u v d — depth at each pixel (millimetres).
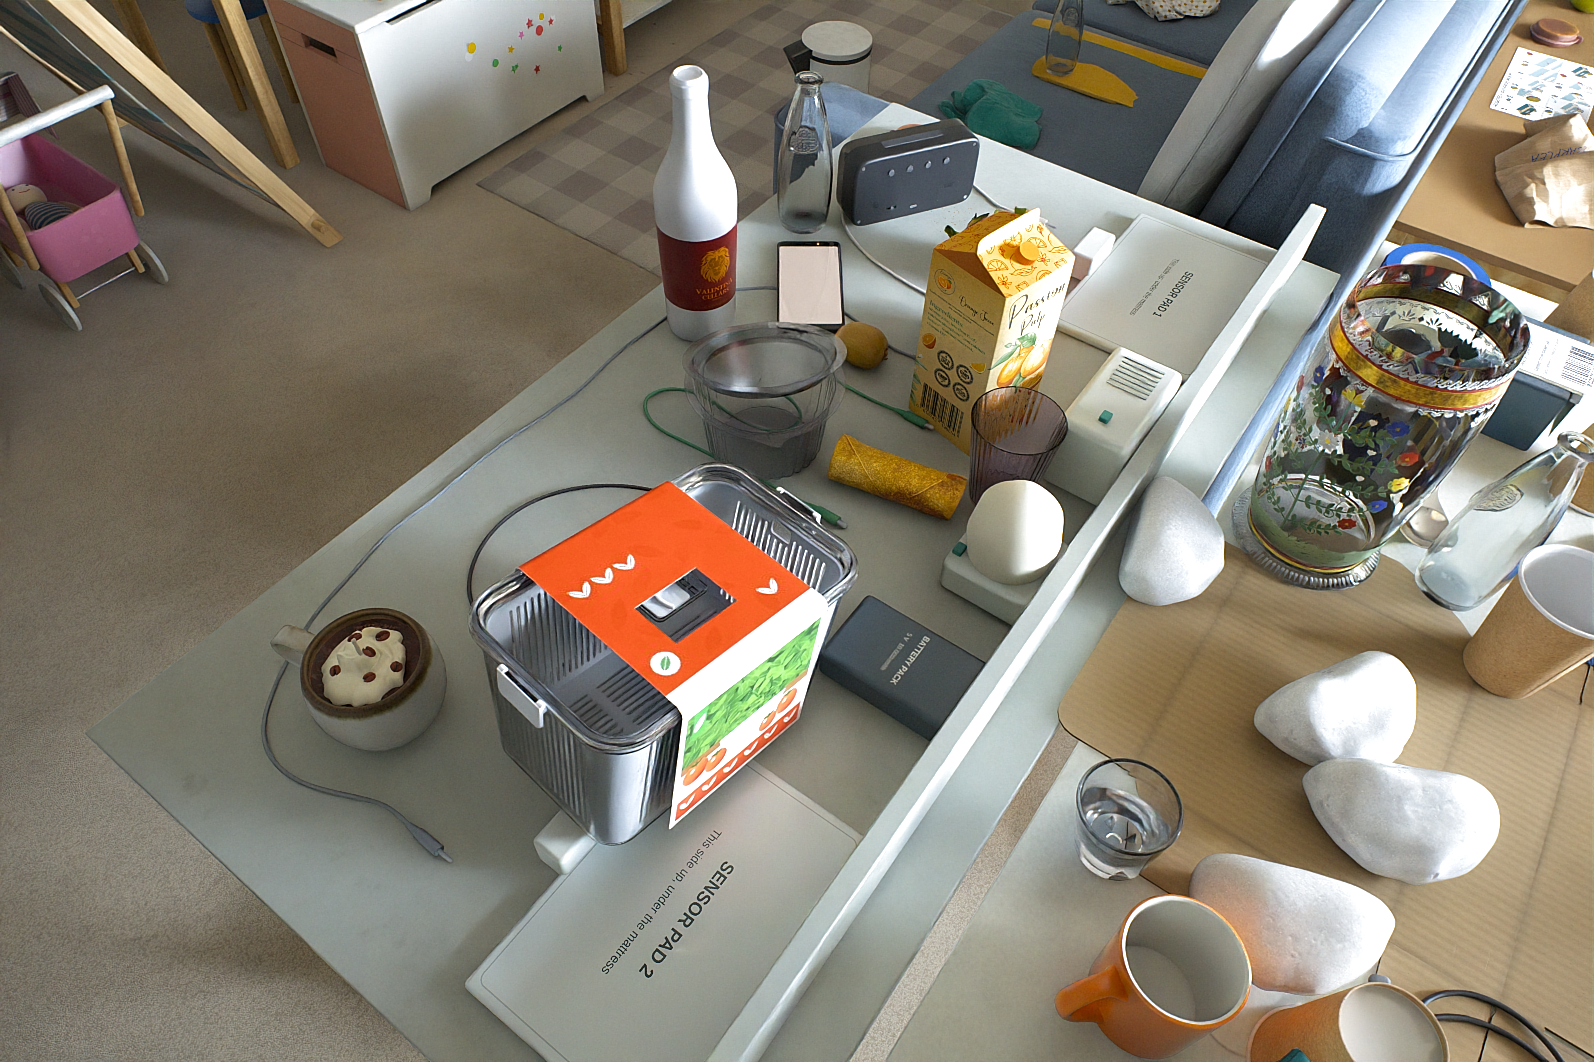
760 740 790
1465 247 1269
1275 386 1448
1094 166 1862
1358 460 817
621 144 2692
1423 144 1342
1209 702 863
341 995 1404
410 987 716
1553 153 1332
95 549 1859
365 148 2438
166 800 797
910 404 1068
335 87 2348
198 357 2171
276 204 2332
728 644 694
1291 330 1162
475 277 2351
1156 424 969
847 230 1256
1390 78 1320
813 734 842
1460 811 748
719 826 781
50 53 2177
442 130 2460
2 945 1436
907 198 1254
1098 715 854
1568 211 1302
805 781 816
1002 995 720
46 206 2167
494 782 811
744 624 709
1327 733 795
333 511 1923
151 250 2244
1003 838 1558
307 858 771
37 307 2259
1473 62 1472
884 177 1217
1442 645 903
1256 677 879
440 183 2574
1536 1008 719
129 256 2235
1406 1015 616
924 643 857
